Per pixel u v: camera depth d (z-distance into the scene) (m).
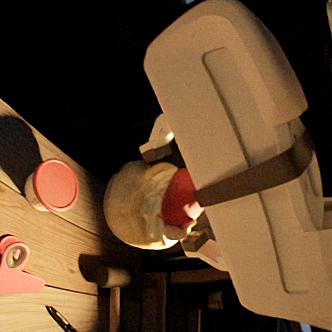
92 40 1.736
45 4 0.930
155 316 0.577
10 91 1.062
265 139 0.086
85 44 1.744
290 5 1.328
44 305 0.296
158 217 0.139
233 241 0.111
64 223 0.419
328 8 0.080
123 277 0.444
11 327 0.248
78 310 0.352
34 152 0.397
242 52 0.072
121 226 0.148
